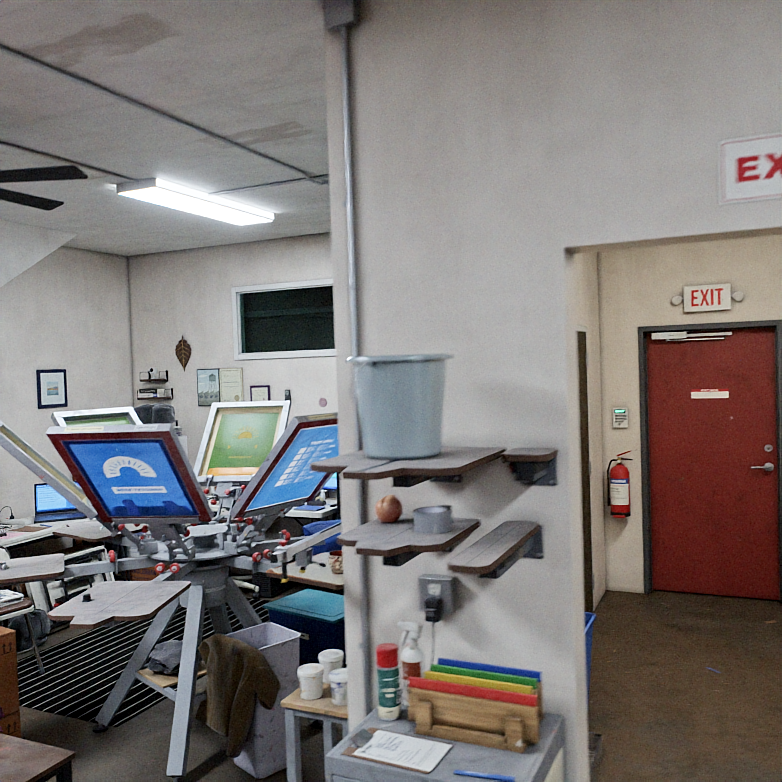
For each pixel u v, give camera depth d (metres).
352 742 2.037
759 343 5.660
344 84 2.364
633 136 2.032
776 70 1.886
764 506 5.689
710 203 1.960
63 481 3.878
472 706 2.025
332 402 6.480
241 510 3.402
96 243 6.588
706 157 1.960
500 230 2.194
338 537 2.055
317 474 3.640
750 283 5.578
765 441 5.669
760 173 1.907
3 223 5.505
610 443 6.039
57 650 5.143
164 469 3.125
